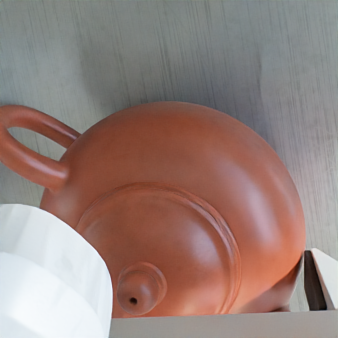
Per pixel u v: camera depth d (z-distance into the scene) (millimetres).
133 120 266
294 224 266
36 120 288
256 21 294
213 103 304
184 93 305
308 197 307
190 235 250
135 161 259
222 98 303
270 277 262
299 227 269
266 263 261
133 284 243
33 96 316
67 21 306
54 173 265
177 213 251
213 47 299
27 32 310
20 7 308
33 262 114
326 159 302
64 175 267
